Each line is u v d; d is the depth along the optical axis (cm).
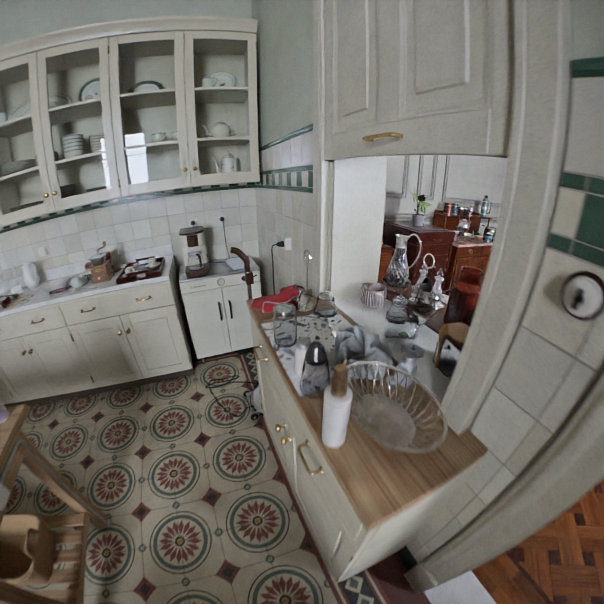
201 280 182.6
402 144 55.0
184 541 96.1
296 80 101.5
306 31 81.8
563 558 68.2
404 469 48.0
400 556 89.2
